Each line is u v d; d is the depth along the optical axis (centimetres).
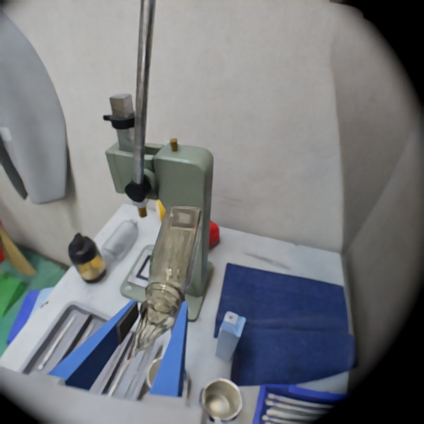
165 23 44.6
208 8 40.2
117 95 30.5
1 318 124.1
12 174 81.6
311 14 34.7
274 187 58.9
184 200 34.7
